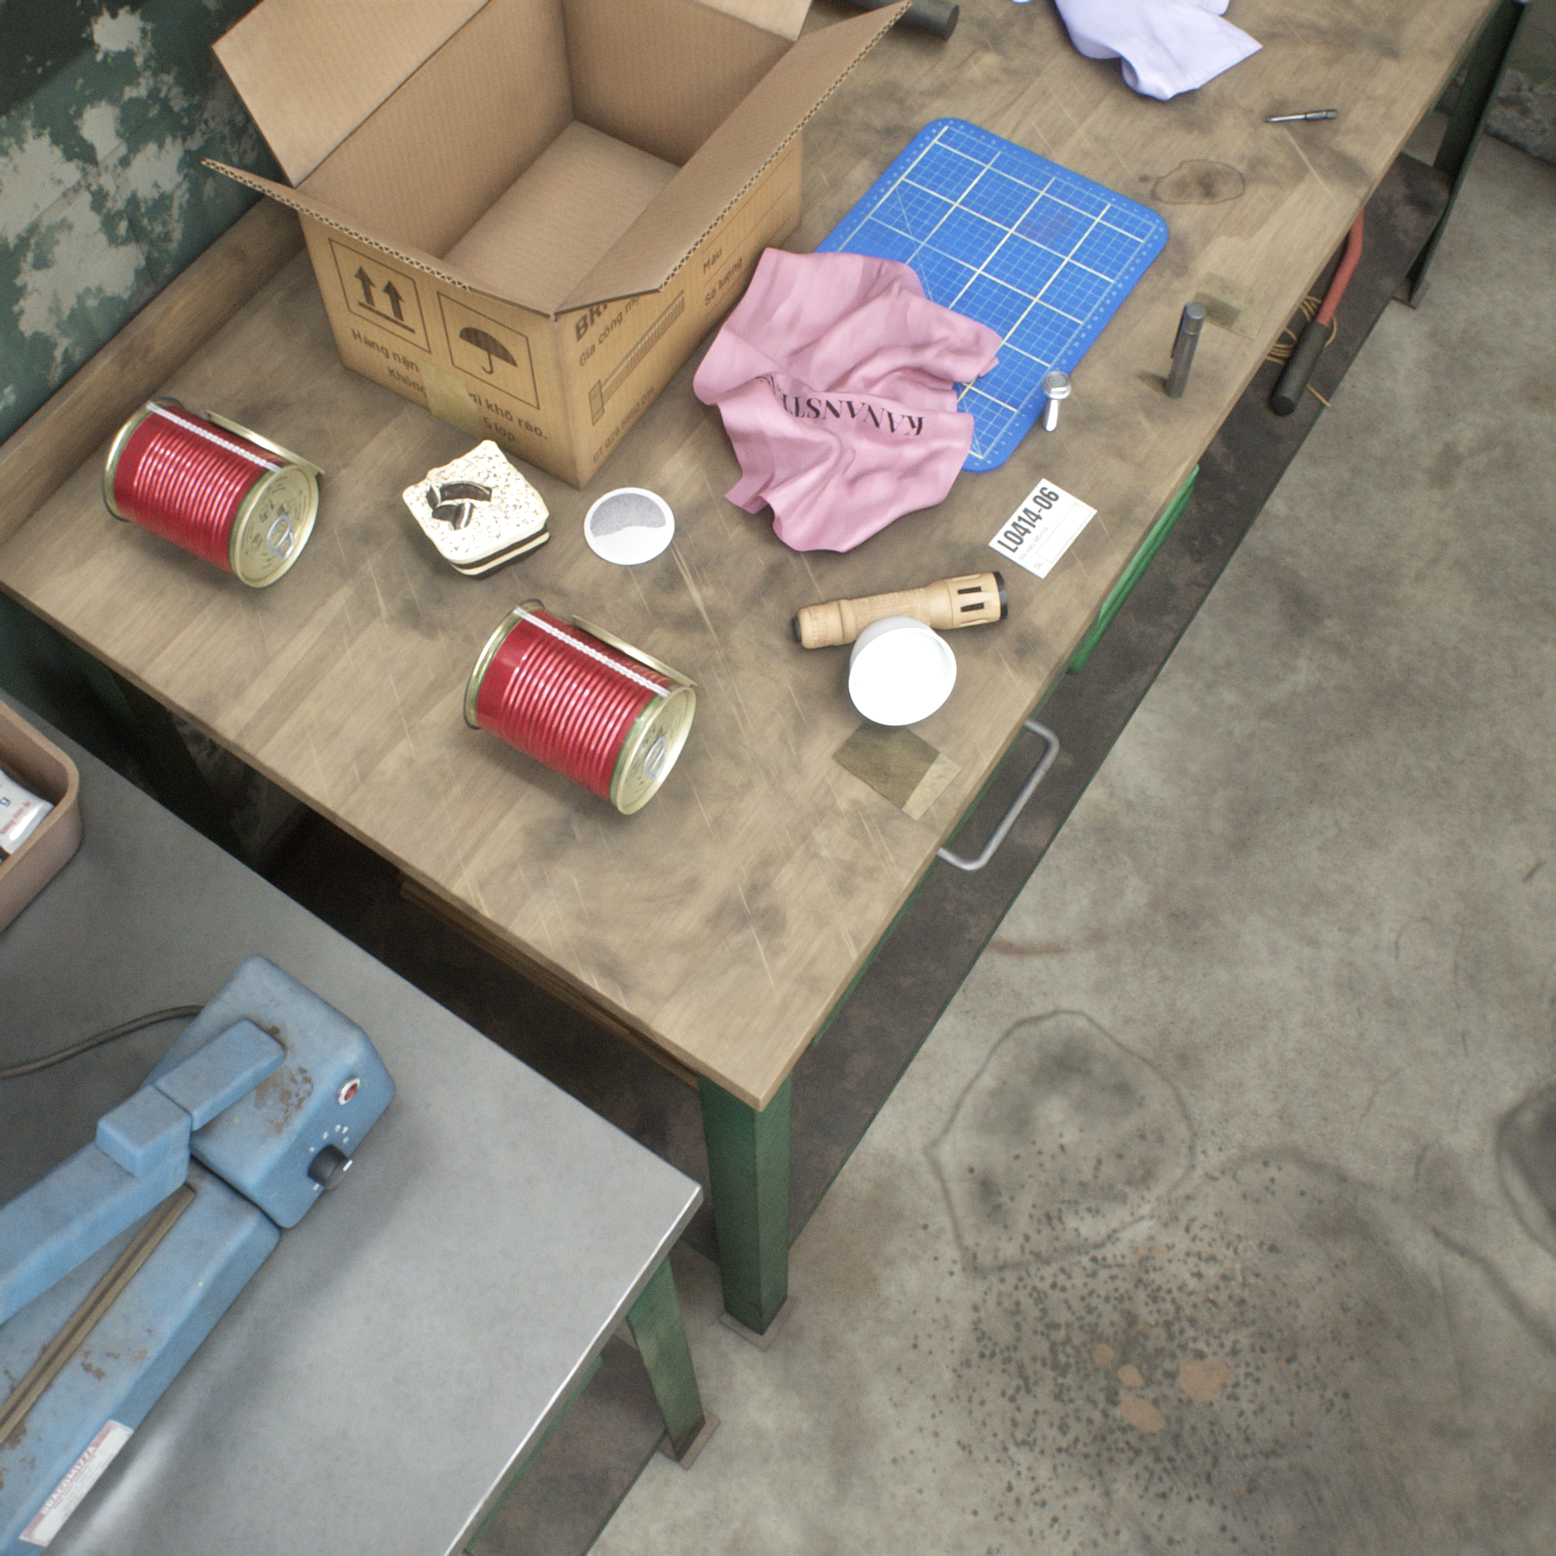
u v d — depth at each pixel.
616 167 1.407
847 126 1.436
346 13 1.158
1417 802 2.069
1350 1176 1.859
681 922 1.106
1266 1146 1.875
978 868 1.234
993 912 1.785
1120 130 1.436
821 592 1.221
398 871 1.805
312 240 1.198
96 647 1.201
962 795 1.148
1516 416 2.345
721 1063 1.063
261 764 1.163
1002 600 1.184
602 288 1.081
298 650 1.199
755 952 1.097
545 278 1.351
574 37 1.355
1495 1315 1.787
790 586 1.223
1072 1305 1.797
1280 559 2.231
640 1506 1.704
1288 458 2.056
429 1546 0.932
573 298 1.101
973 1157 1.871
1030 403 1.295
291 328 1.334
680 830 1.136
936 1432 1.738
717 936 1.101
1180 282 1.357
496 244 1.368
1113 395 1.303
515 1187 1.027
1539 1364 1.762
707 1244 1.628
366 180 1.227
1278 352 2.126
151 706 1.474
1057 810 1.839
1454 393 2.362
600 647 1.109
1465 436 2.327
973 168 1.409
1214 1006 1.950
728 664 1.193
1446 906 2.006
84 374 1.237
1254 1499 1.704
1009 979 1.966
